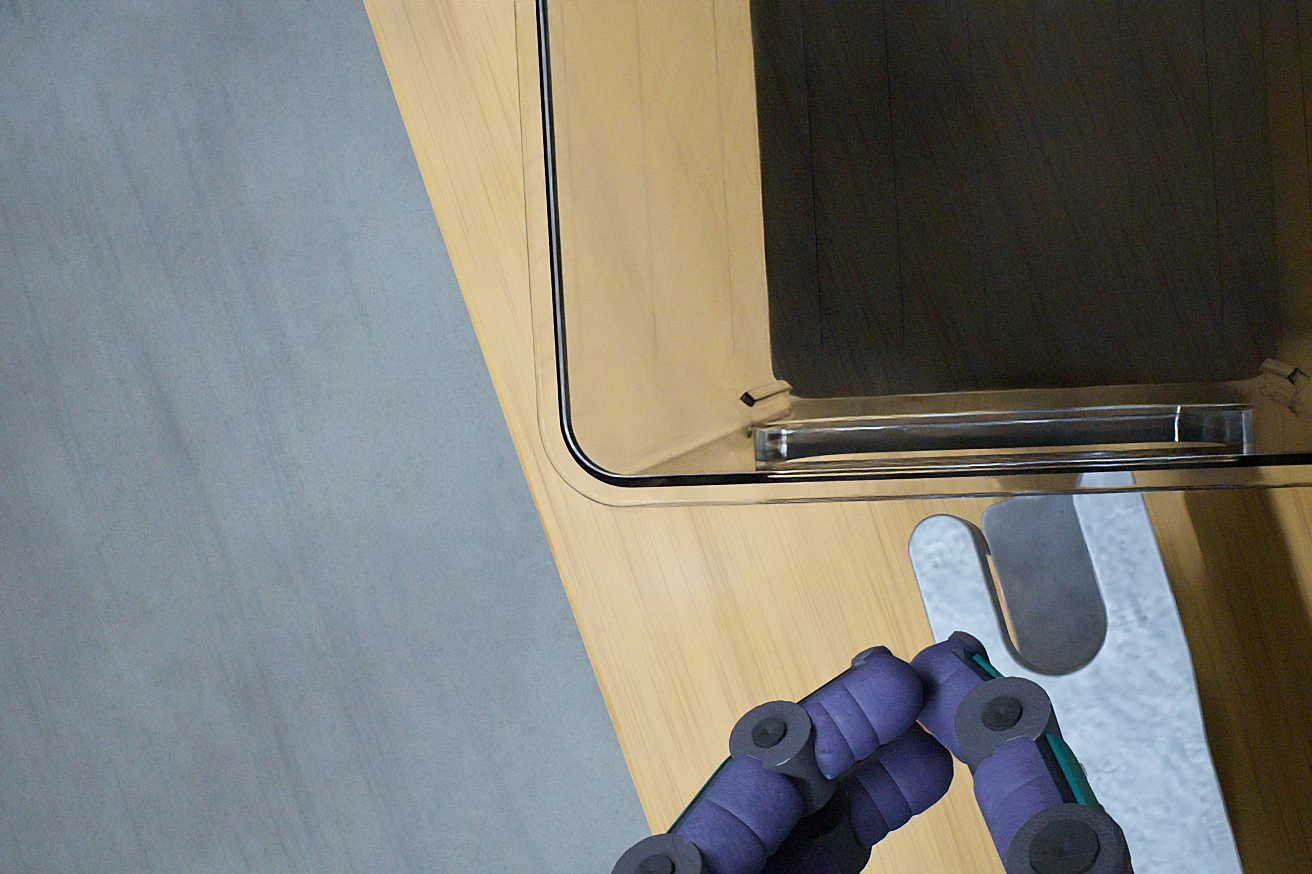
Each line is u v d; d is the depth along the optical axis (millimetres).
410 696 1464
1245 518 393
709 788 176
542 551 1413
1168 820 324
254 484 1493
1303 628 391
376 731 1478
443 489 1436
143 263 1509
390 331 1438
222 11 1462
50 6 1519
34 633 1587
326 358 1459
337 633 1480
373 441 1452
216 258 1484
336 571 1475
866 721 178
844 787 187
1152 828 325
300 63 1442
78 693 1577
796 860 182
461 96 445
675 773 444
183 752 1545
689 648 439
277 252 1465
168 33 1481
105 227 1519
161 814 1560
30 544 1578
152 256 1505
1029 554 393
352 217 1439
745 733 180
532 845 1442
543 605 1417
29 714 1599
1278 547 391
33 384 1560
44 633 1583
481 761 1449
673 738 443
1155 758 326
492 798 1449
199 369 1500
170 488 1521
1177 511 398
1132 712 328
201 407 1503
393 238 1429
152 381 1517
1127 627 330
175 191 1492
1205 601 398
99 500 1547
